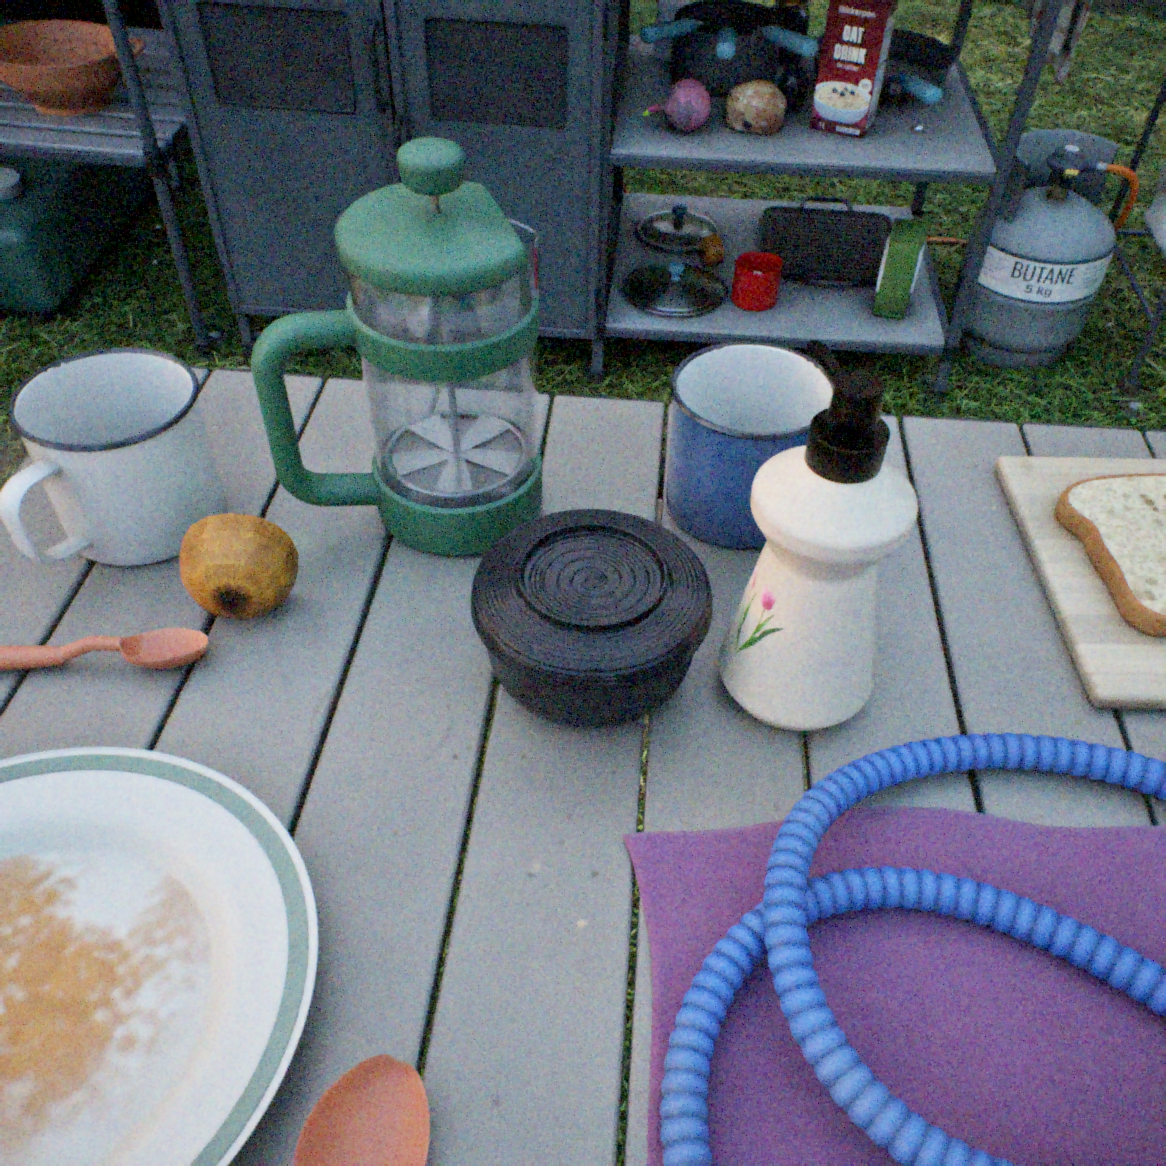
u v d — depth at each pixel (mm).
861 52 1657
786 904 414
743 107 1720
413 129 1675
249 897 431
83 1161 375
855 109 1710
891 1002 423
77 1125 383
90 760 473
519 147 1678
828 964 434
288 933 418
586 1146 384
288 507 625
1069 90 3018
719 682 538
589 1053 407
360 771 495
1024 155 1941
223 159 1733
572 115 1640
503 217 515
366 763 498
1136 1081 406
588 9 1542
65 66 1742
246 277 1872
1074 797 495
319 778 491
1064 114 2911
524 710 522
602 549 514
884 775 476
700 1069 388
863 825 480
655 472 658
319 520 618
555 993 423
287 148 1711
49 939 430
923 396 1960
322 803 482
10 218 1943
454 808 481
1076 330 1988
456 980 425
